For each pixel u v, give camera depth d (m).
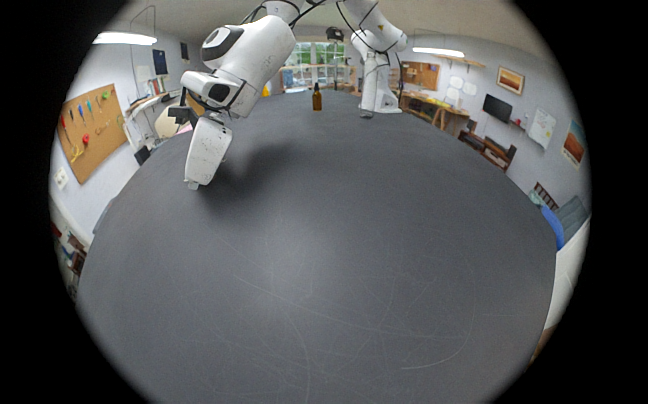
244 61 0.149
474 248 0.127
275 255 0.145
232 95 0.161
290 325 0.095
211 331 0.080
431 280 0.113
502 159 1.228
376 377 0.057
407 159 0.281
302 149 0.312
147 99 0.688
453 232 0.150
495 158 1.323
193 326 0.078
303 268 0.135
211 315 0.092
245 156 0.304
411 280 0.117
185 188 0.232
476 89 1.401
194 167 0.143
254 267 0.134
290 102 0.787
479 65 1.045
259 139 0.371
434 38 1.570
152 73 0.754
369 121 0.467
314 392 0.051
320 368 0.068
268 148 0.325
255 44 0.139
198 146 0.138
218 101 0.150
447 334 0.069
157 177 0.276
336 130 0.395
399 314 0.096
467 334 0.060
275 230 0.168
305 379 0.060
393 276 0.123
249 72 0.161
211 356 0.061
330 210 0.188
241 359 0.067
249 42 0.136
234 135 0.419
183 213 0.184
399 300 0.105
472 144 1.684
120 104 0.435
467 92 1.604
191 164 0.140
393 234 0.158
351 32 2.511
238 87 0.159
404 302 0.103
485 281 0.092
